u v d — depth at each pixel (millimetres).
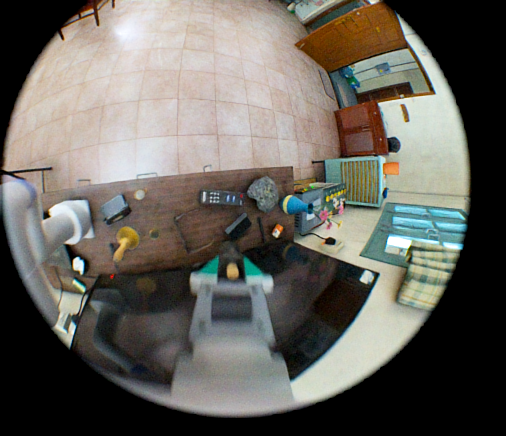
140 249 388
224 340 58
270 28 1343
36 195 73
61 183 509
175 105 912
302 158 1515
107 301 171
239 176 546
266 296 259
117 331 102
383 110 1295
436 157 531
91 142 638
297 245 475
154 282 300
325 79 1935
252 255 455
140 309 190
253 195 526
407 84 1167
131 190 378
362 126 1514
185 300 250
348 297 178
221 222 519
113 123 711
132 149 799
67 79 371
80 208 266
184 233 460
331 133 1876
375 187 922
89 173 647
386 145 1226
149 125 841
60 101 395
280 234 656
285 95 1400
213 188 503
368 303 214
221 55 1038
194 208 474
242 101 1157
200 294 104
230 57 1081
